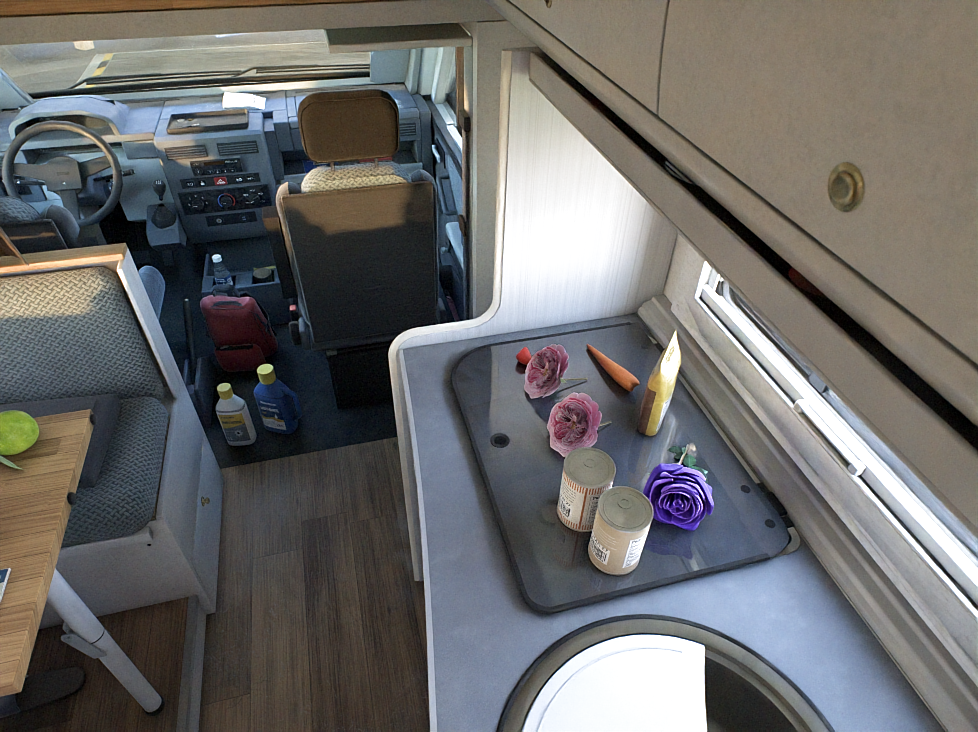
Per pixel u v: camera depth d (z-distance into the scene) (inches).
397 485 84.94
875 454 34.74
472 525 38.10
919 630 31.99
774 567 36.26
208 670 66.37
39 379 63.21
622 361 49.06
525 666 31.84
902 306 14.89
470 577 35.50
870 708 30.58
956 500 14.81
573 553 36.25
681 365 48.72
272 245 72.51
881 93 13.80
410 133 104.94
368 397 95.72
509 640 32.83
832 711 30.45
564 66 33.45
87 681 61.20
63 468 44.38
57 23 49.13
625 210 47.61
